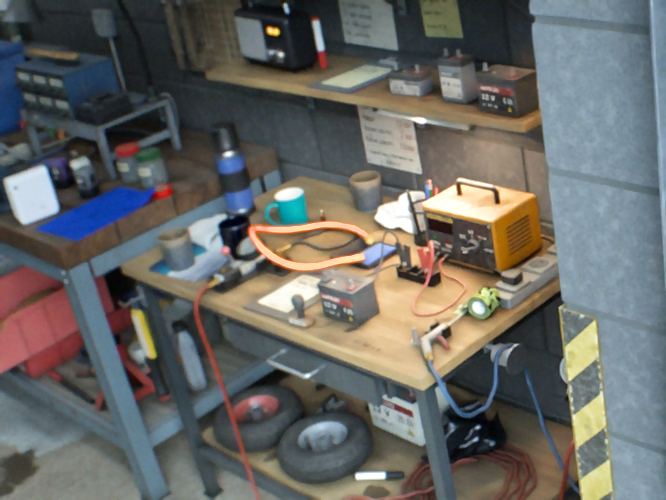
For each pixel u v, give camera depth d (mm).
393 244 2671
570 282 1443
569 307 1468
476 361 3064
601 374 1484
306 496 3038
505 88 2218
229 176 2833
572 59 1271
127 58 3464
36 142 3258
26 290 3511
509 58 2486
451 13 2516
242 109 3194
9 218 2839
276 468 2837
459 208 2464
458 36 2536
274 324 2354
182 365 3113
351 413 2911
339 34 2785
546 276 2412
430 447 2237
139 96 3191
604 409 1513
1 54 3447
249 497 3049
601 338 1457
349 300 2288
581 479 1615
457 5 2493
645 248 1338
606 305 1423
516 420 2961
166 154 3182
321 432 2845
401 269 2505
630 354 1438
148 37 3332
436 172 2803
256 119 3173
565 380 2201
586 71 1267
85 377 3284
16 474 3207
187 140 3280
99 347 2785
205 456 2955
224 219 2666
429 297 2410
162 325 2789
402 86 2428
